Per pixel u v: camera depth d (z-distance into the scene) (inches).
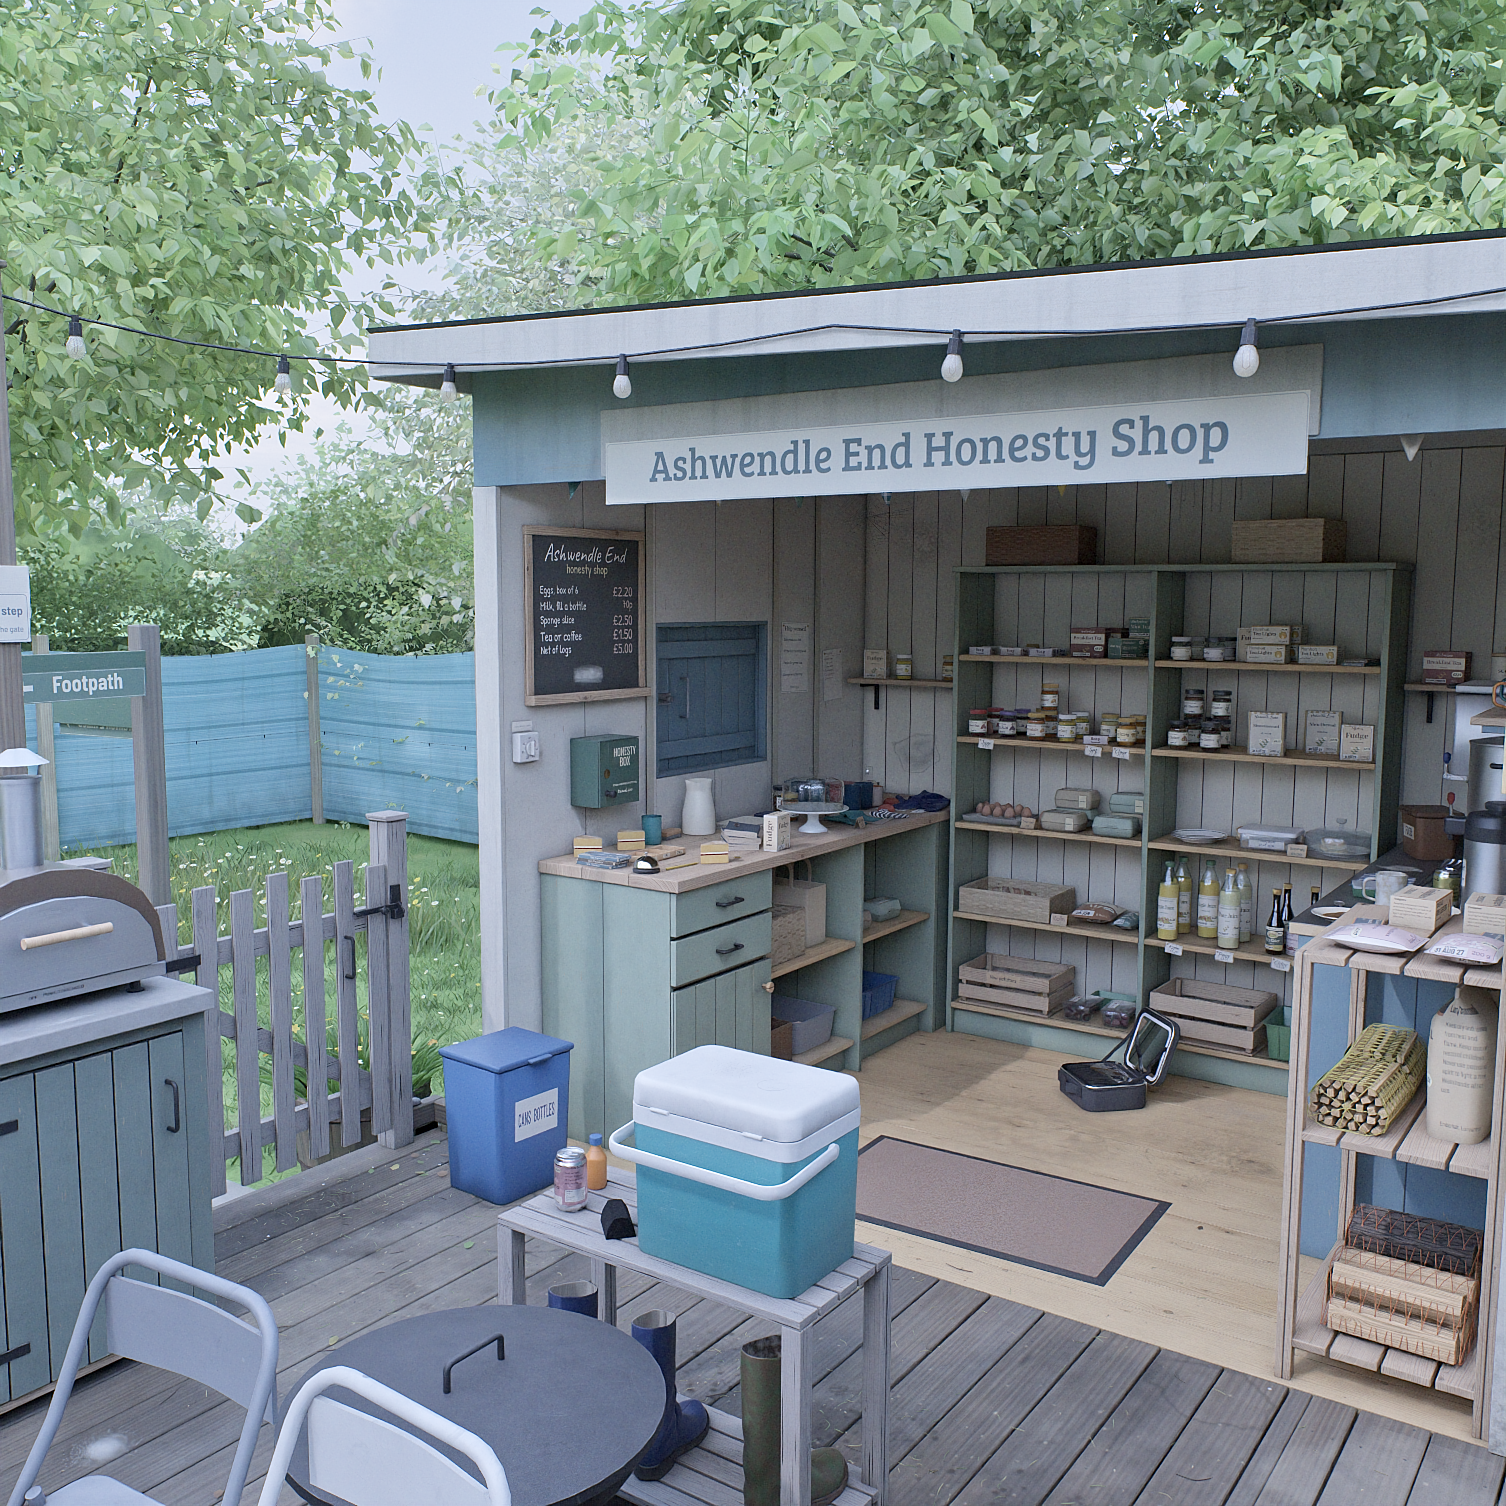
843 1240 102.62
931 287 119.16
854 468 139.16
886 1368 105.29
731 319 131.00
